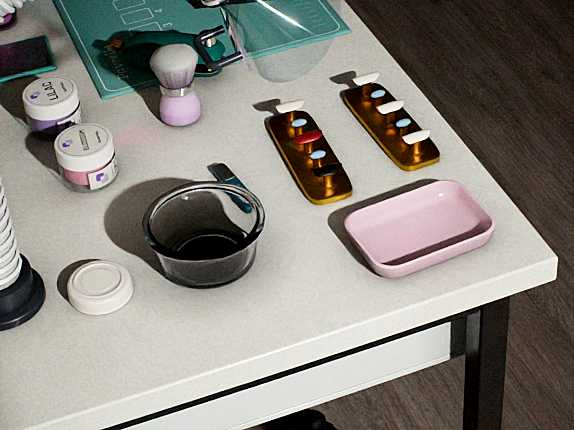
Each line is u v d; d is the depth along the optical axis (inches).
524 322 87.74
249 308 47.27
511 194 97.34
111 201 52.06
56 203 52.18
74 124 55.18
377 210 49.88
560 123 103.22
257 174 52.74
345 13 60.94
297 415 78.43
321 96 56.30
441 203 50.61
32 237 50.77
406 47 112.04
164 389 44.81
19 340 46.73
